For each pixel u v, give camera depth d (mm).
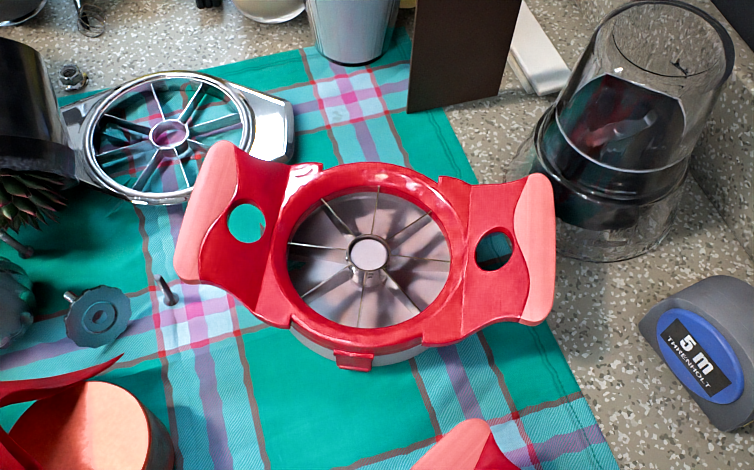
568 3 530
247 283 355
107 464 310
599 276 408
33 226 400
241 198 371
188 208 357
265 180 385
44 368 379
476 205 383
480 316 342
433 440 357
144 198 421
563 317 394
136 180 439
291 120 456
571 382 374
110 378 375
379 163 403
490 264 411
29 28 516
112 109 464
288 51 504
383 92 483
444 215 389
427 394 370
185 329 390
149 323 392
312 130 466
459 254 374
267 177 387
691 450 356
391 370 377
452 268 373
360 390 371
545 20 521
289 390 371
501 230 365
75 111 458
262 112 458
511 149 458
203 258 345
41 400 325
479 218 376
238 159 380
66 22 519
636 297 401
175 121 455
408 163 451
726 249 417
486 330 389
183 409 366
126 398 325
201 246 348
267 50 506
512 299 336
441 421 362
